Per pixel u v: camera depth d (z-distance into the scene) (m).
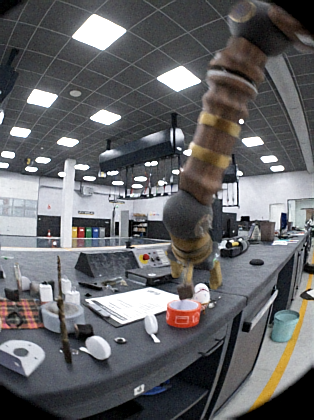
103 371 0.280
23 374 0.207
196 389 0.614
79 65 3.079
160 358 0.345
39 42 2.273
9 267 0.901
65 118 5.196
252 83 0.214
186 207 0.275
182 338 0.421
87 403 0.240
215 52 2.652
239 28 0.174
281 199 9.681
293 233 3.764
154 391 0.602
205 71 3.214
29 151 7.776
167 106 4.661
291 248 1.799
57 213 13.424
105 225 16.018
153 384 0.363
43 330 0.395
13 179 11.287
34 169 10.929
